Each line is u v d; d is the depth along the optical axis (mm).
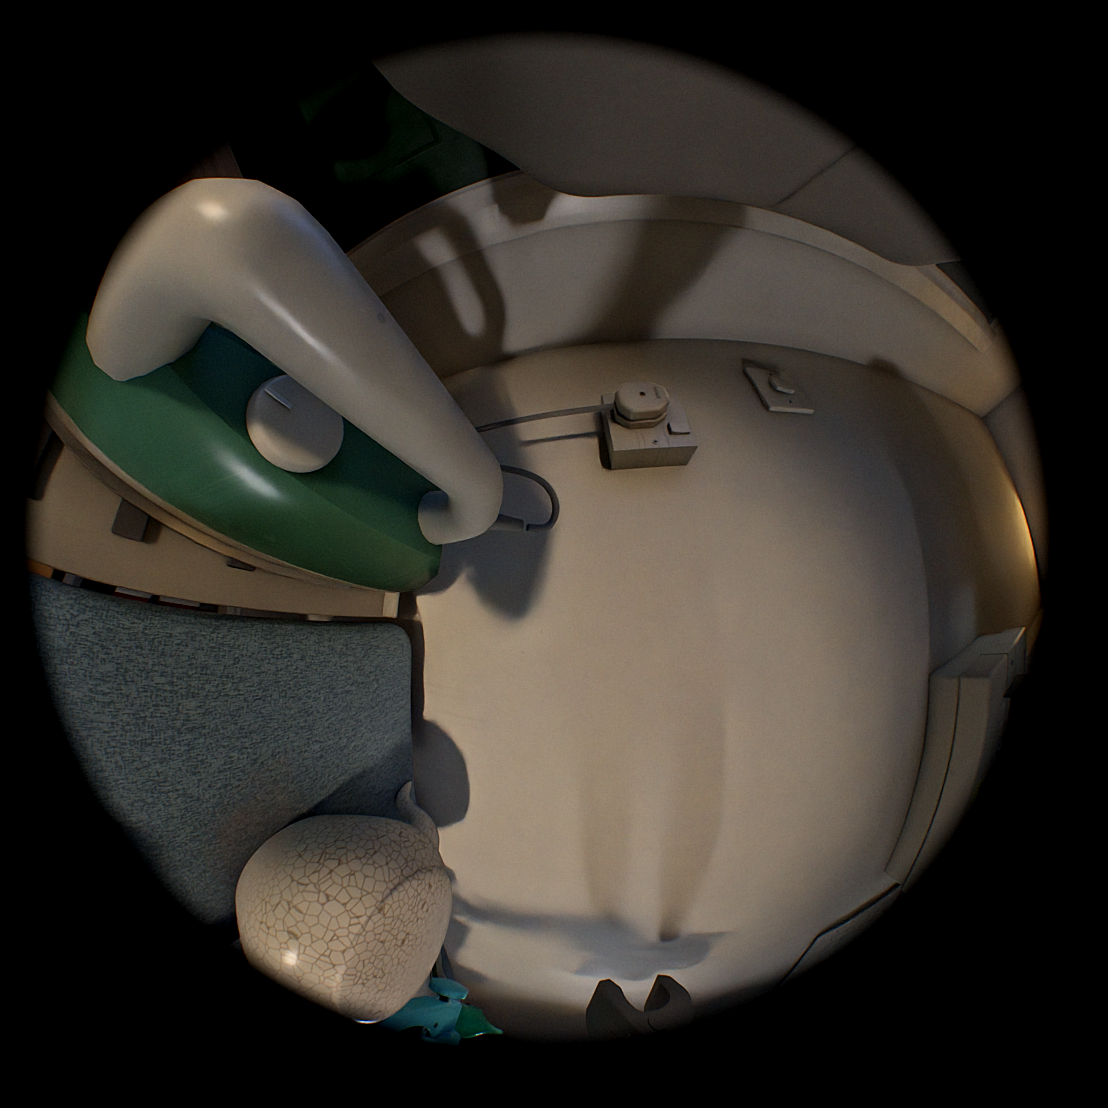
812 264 106
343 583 130
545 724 178
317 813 65
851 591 137
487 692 198
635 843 120
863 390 180
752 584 172
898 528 126
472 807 161
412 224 134
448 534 144
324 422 70
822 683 124
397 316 251
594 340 310
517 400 305
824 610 143
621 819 133
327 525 83
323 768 82
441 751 186
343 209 148
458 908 107
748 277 166
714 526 196
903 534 122
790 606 155
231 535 61
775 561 171
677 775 137
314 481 73
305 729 82
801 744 112
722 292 199
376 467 107
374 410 50
